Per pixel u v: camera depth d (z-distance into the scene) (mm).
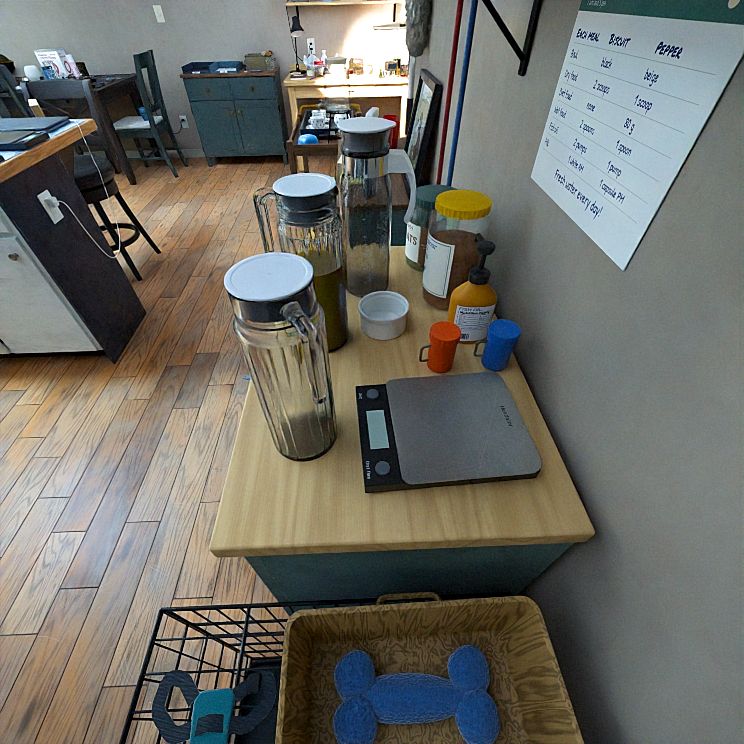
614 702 428
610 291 410
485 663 511
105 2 3391
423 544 424
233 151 3959
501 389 531
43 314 1658
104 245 1869
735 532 281
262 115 3737
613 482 416
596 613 455
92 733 961
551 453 491
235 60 3717
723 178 280
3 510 1382
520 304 637
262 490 460
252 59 3544
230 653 1074
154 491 1426
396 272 810
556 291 520
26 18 3448
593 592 460
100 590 1192
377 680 508
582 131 445
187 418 1669
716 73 280
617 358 402
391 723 484
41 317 1669
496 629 567
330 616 474
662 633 354
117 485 1446
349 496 453
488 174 765
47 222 1527
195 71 3584
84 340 1774
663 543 349
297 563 481
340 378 591
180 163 4173
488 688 526
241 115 3730
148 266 2606
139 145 3938
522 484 461
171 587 1195
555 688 425
